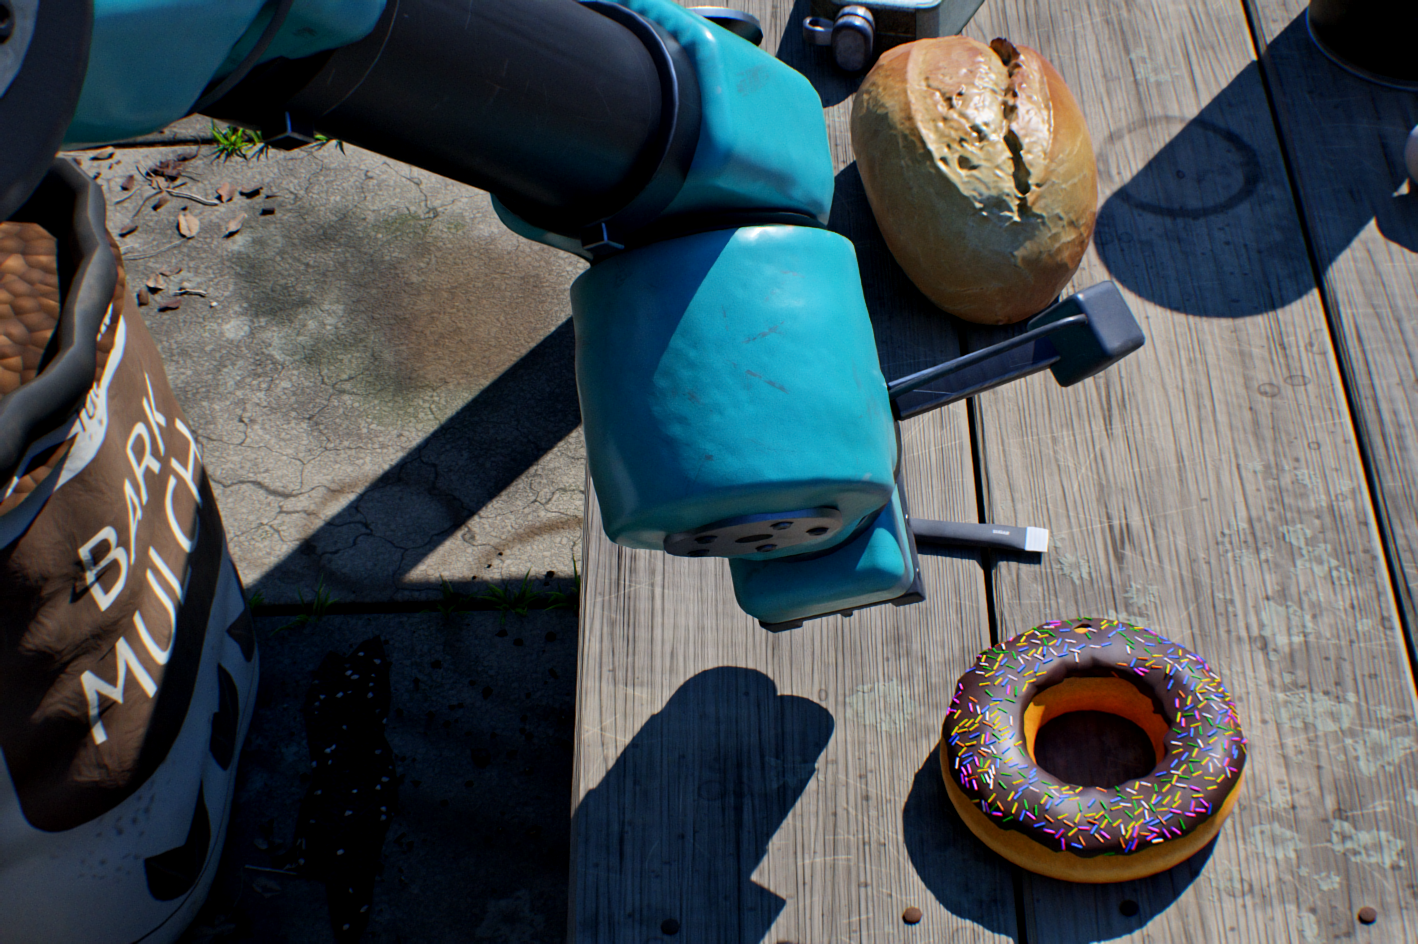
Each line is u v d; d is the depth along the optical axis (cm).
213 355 228.9
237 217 242.3
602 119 68.3
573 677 201.3
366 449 219.8
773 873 90.7
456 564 210.1
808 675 97.0
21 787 165.6
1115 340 83.1
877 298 111.5
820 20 122.5
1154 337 109.2
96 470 161.6
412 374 226.1
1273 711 94.8
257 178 246.4
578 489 215.6
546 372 225.7
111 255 163.9
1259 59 124.1
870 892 90.0
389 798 193.3
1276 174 116.5
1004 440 105.2
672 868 91.0
